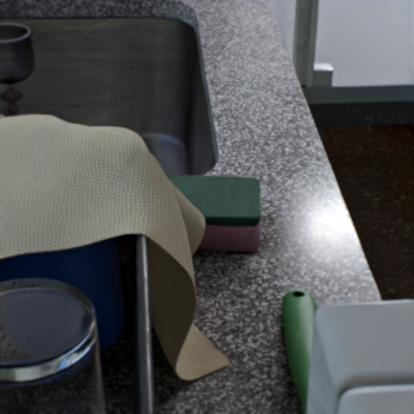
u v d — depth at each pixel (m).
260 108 0.933
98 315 0.555
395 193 2.590
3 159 0.569
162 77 1.274
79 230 0.510
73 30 1.238
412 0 1.764
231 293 0.662
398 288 2.203
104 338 0.567
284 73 1.011
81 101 1.284
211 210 0.699
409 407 0.188
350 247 0.715
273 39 1.099
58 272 0.528
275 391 0.575
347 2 1.754
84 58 1.256
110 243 0.543
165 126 1.303
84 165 0.544
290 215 0.755
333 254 0.706
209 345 0.610
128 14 1.233
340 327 0.213
